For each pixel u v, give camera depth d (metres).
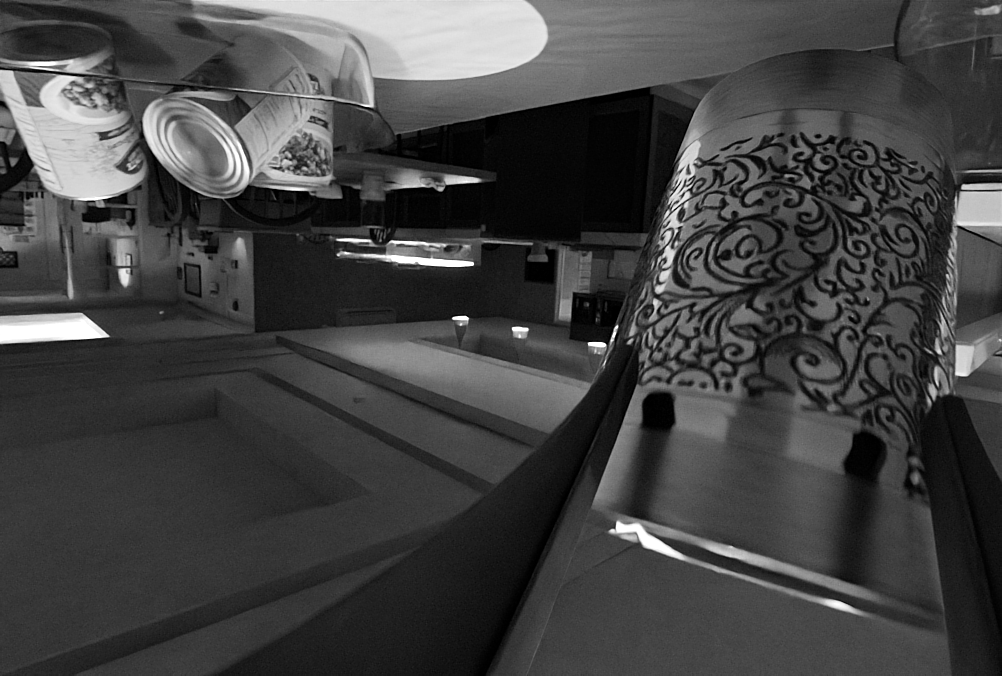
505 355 7.345
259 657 0.071
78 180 0.404
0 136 1.204
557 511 0.088
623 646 2.169
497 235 2.733
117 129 0.400
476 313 10.024
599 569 2.701
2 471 3.513
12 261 11.547
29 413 3.937
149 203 9.797
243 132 0.370
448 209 4.424
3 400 4.106
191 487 3.467
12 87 0.354
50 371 4.976
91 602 1.932
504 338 7.131
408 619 0.073
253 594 2.099
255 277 7.596
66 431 4.110
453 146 4.325
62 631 1.779
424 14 0.374
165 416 4.568
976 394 8.085
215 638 1.807
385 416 4.245
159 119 0.367
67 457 3.797
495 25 0.387
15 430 3.895
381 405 4.523
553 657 2.093
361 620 0.073
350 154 1.527
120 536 2.856
